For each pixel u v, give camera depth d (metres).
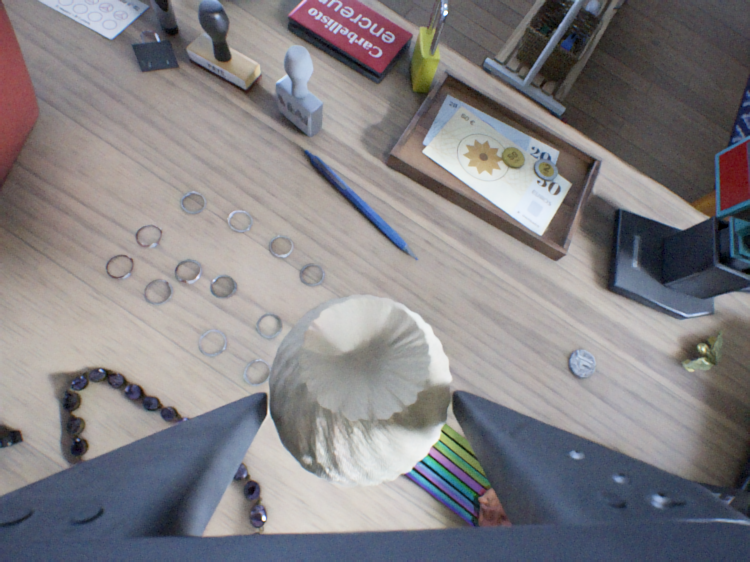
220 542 0.053
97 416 0.259
